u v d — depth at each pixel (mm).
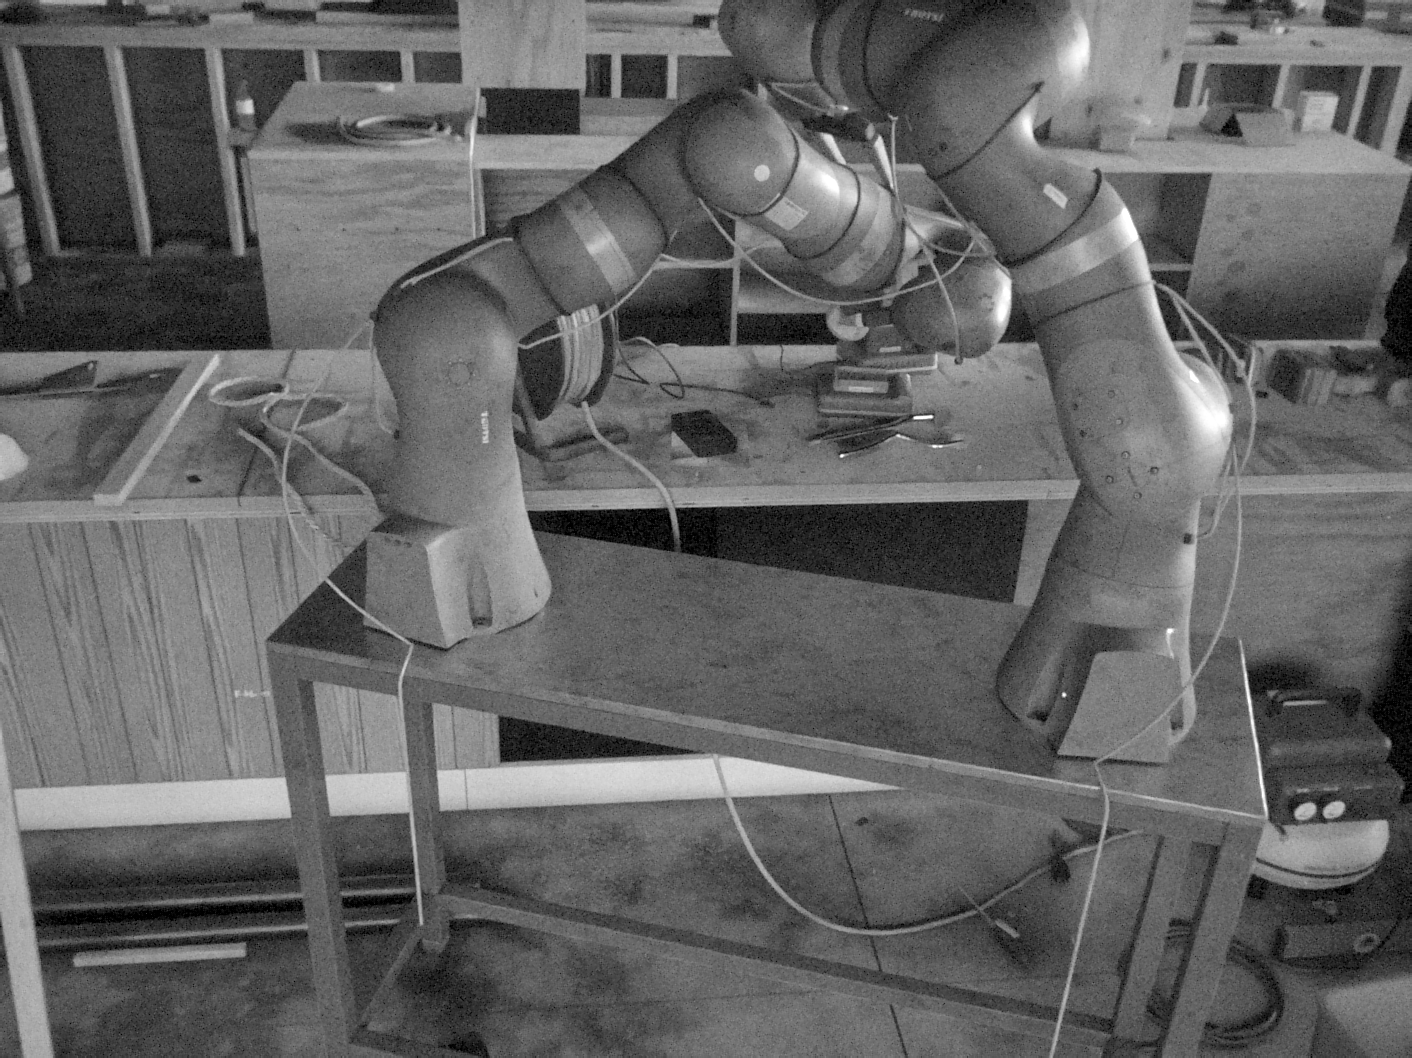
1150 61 4130
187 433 2270
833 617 1870
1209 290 4185
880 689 1728
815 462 2258
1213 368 1509
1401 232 6971
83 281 5675
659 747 2930
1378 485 2315
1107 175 4274
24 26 5339
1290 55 5958
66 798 2800
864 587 1941
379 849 2821
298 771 1874
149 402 2370
